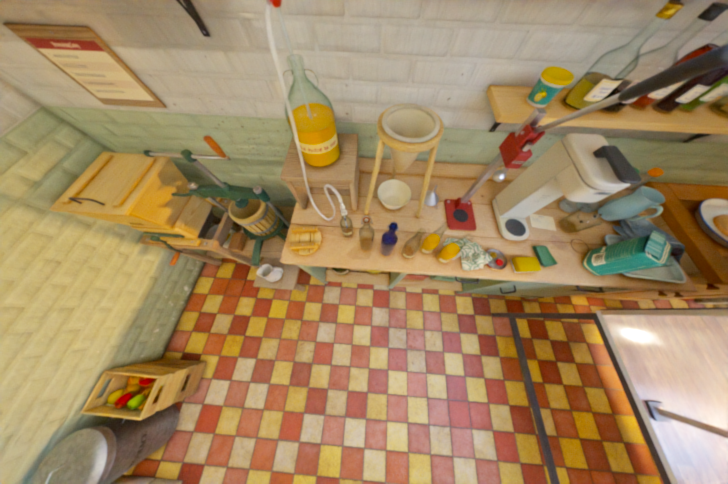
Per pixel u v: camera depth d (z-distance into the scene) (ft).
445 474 3.736
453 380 4.386
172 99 2.485
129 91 2.387
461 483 3.686
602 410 4.177
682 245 2.730
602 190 1.745
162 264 4.411
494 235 2.871
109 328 3.572
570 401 4.240
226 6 1.666
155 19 1.778
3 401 2.561
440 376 4.417
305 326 4.844
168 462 3.778
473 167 3.106
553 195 2.336
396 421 4.078
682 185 3.153
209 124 2.796
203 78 2.222
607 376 4.442
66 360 3.080
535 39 1.718
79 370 3.234
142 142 3.225
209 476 3.697
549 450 3.385
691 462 2.015
